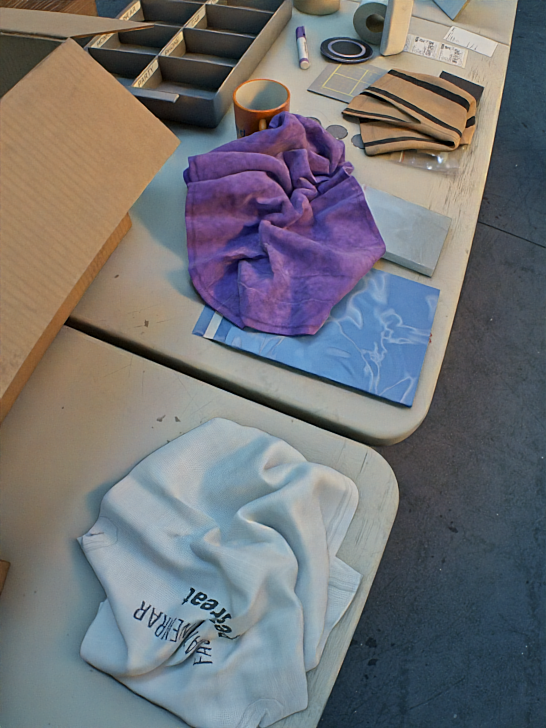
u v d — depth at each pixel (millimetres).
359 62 852
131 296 635
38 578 486
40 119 401
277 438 533
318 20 926
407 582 1157
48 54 448
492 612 1117
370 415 567
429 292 625
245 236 667
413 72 798
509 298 1504
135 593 464
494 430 1322
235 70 758
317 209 676
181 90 813
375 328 603
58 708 429
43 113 402
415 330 602
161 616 454
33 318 395
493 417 1338
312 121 668
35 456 545
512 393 1368
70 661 451
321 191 694
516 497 1241
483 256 1573
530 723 991
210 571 468
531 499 1237
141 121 465
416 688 1045
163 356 606
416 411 569
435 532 1208
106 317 622
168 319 620
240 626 430
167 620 453
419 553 1187
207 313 623
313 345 593
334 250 645
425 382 584
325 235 660
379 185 717
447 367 1403
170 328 615
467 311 1483
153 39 862
